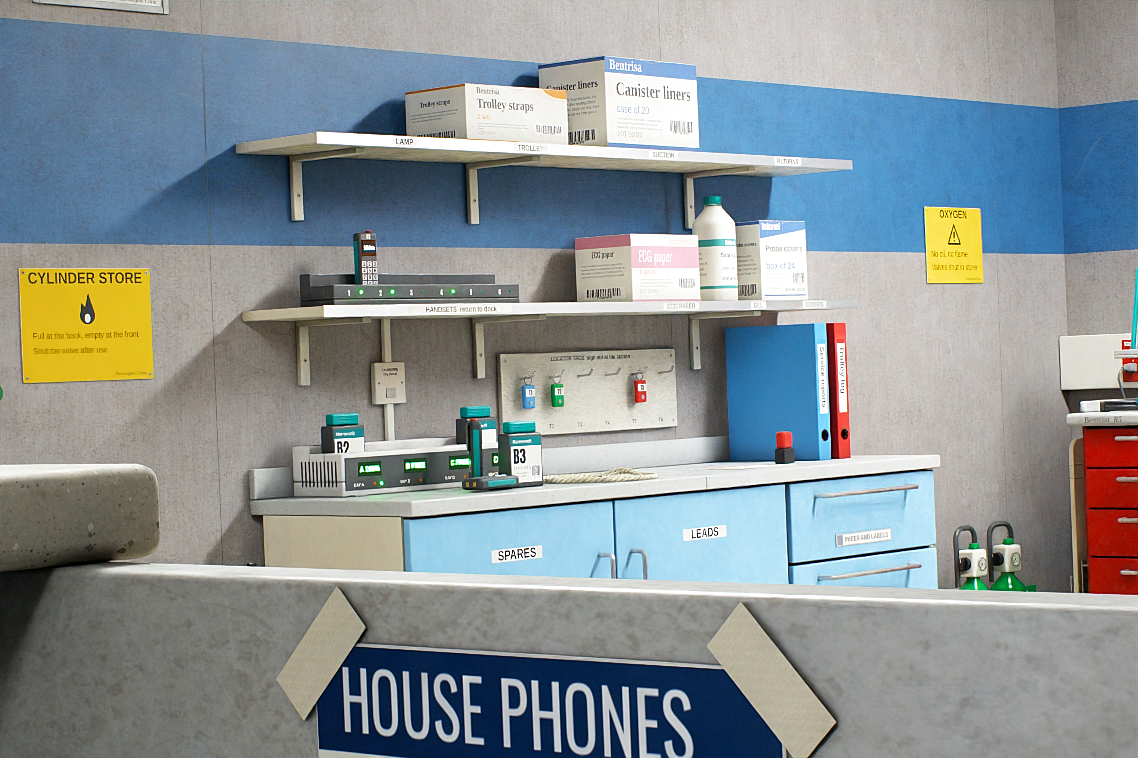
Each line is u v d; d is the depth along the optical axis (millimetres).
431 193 5536
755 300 5942
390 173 5451
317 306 4995
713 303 5832
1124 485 6435
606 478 5294
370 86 5415
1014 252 7165
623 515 5279
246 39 5173
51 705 937
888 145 6747
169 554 4998
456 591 795
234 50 5149
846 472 5812
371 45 5420
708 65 6221
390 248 5445
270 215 5207
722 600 724
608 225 5945
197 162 5074
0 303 4730
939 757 676
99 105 4904
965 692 670
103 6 4907
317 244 5297
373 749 820
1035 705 656
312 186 5291
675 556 5393
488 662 784
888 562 5936
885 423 6704
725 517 5515
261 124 5196
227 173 5128
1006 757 662
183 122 5051
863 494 5873
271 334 5201
